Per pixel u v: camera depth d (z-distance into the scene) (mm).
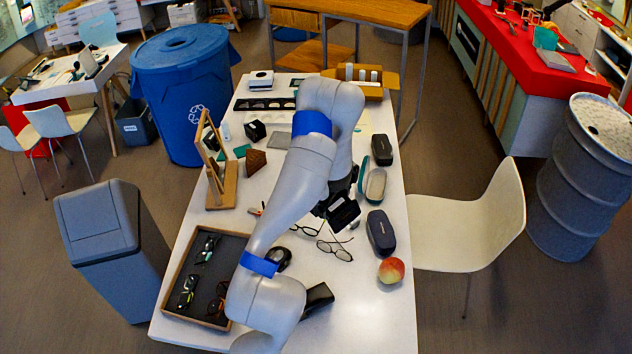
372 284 1078
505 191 1401
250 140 1583
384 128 1608
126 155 2730
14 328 1581
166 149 2537
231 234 1219
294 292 483
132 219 1367
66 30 4247
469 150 2609
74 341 1598
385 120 1649
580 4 3166
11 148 2066
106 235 1289
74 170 2637
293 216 512
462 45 3041
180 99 2153
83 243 1265
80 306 1767
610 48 2709
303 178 508
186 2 4221
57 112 1995
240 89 1892
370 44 3913
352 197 1331
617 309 1530
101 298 1820
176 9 4062
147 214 1635
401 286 1066
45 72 2455
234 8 4464
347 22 4416
